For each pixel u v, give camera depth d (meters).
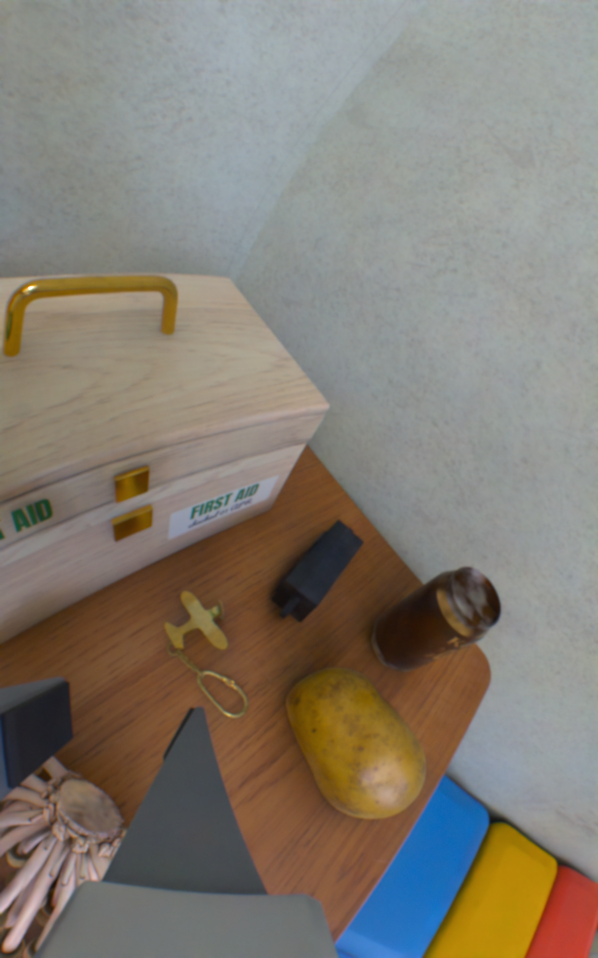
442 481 0.332
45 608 0.114
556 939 0.374
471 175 0.203
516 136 0.172
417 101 0.178
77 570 0.124
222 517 0.220
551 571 0.318
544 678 0.371
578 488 0.278
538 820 0.515
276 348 0.202
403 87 0.172
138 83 0.078
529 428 0.277
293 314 0.330
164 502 0.153
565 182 0.179
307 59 0.131
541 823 0.517
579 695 0.358
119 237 0.177
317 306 0.314
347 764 0.148
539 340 0.245
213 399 0.147
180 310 0.159
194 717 0.070
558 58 0.118
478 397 0.285
